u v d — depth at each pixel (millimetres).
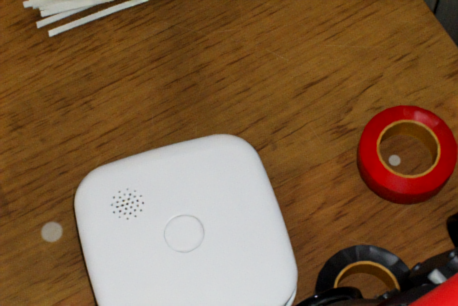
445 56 689
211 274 596
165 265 598
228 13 701
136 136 666
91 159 660
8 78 681
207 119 671
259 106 675
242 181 618
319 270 634
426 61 688
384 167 639
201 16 700
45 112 672
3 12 700
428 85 681
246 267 598
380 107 675
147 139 666
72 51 689
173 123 670
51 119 670
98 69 684
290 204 649
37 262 635
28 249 638
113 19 698
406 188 634
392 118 651
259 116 672
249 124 670
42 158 660
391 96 678
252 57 688
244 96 677
